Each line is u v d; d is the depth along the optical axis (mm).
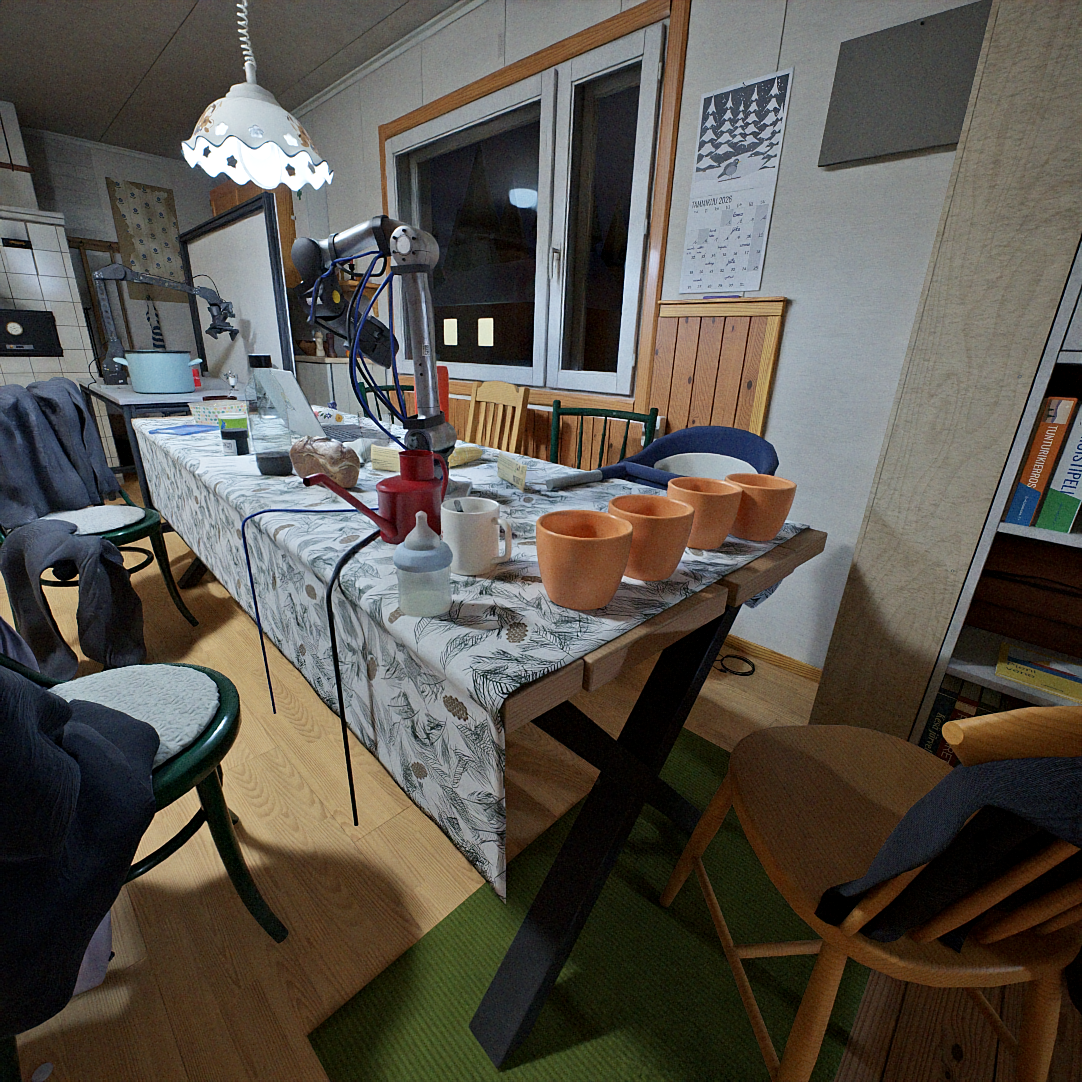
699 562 810
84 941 600
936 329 1051
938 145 1276
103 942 688
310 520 922
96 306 4103
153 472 1867
